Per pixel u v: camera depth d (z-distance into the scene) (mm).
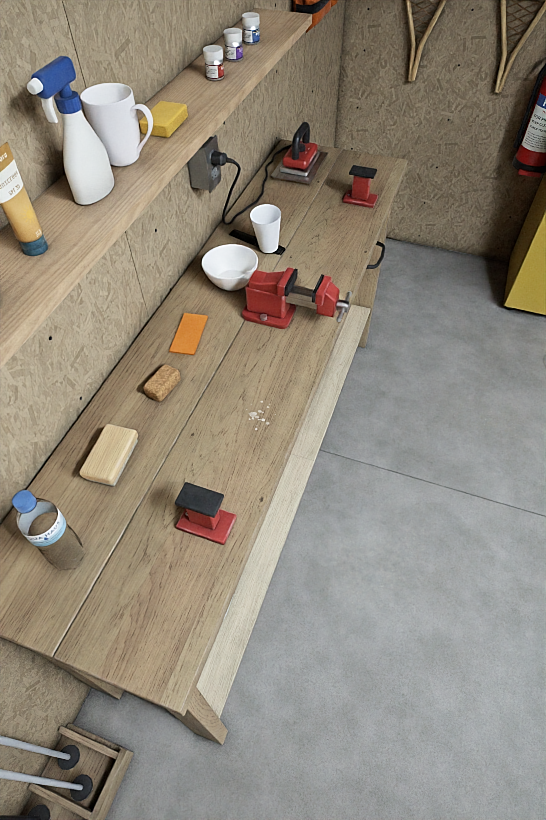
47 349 965
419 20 2077
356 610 1686
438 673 1572
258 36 1213
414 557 1790
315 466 2012
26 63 754
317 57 1986
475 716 1503
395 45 2193
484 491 1939
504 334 2429
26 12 731
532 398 2199
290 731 1486
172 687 796
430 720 1499
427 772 1425
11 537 946
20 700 1203
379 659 1597
